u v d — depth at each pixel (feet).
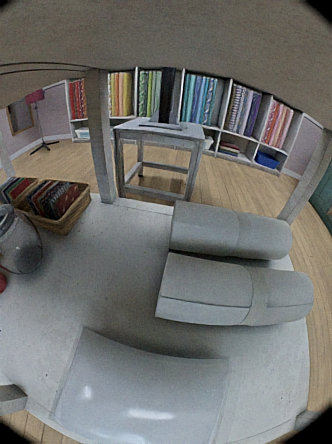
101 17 0.189
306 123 3.836
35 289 1.109
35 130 6.283
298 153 4.964
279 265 1.510
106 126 1.486
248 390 0.534
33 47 0.220
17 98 1.108
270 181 4.755
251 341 0.899
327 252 2.263
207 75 4.068
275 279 0.870
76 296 1.170
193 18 0.205
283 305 0.741
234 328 1.024
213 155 5.664
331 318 1.060
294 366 0.548
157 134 1.946
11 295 0.964
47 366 0.607
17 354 0.560
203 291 0.850
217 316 0.800
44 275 1.249
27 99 3.824
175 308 0.830
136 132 1.990
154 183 3.739
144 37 0.390
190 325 1.077
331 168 2.691
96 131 1.442
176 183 3.817
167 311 0.844
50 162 4.639
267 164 5.219
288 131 4.284
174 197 2.633
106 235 1.748
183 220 1.340
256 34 0.182
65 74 0.878
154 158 4.925
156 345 0.940
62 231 1.626
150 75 3.970
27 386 0.366
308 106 0.594
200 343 0.950
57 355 0.718
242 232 1.287
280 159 5.097
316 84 0.246
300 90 0.430
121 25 0.265
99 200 2.215
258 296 0.793
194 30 0.287
